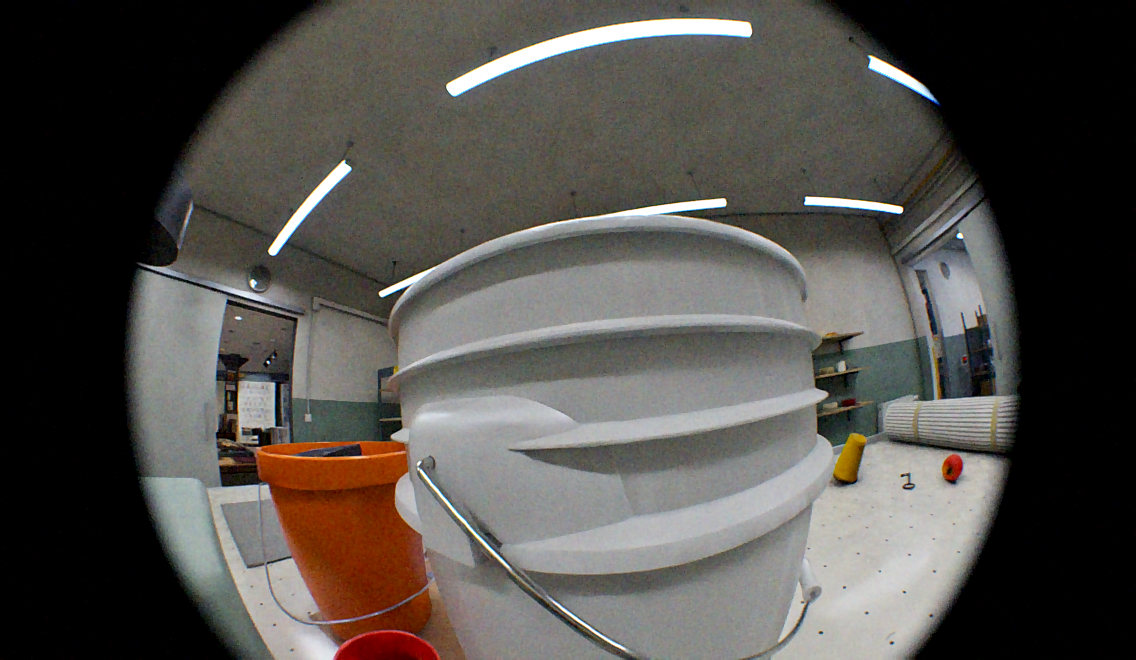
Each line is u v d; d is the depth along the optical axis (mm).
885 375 1889
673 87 1193
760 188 2109
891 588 129
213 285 1067
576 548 66
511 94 1243
